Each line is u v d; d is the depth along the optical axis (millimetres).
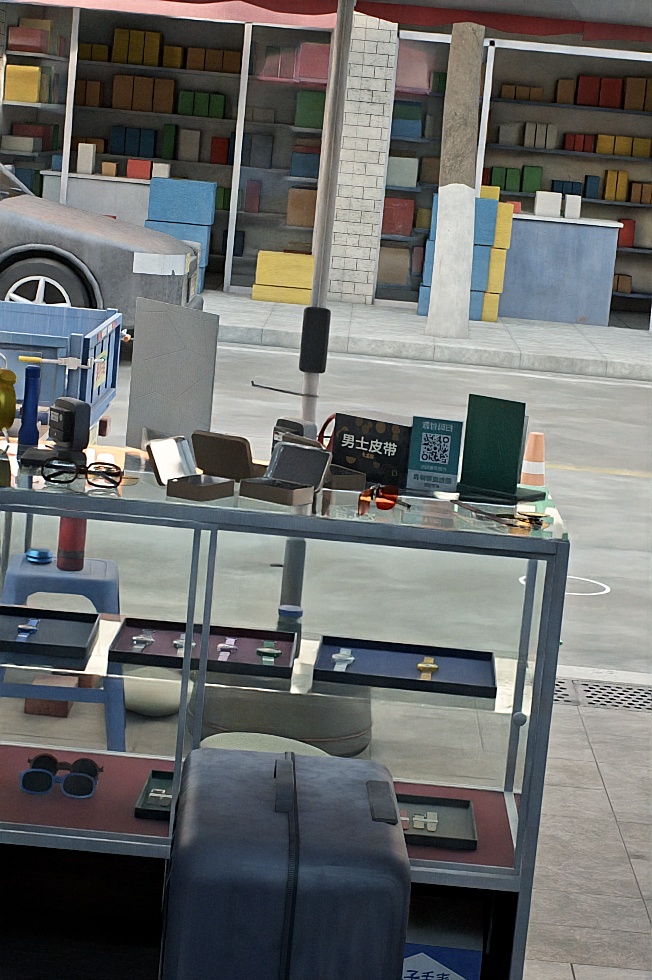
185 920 2732
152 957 4249
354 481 4058
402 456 4113
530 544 3769
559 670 7064
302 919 2733
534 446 9011
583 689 6854
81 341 7193
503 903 4218
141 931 4376
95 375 7565
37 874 4428
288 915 2729
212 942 2735
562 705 6638
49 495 3775
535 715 3827
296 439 4043
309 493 3873
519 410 4108
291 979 2745
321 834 2806
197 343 4093
